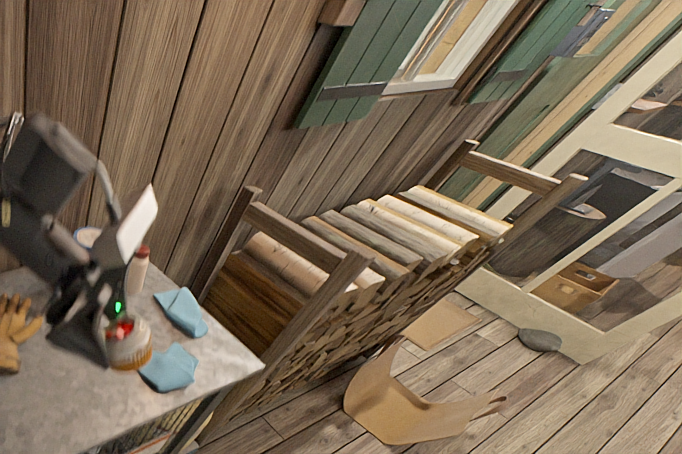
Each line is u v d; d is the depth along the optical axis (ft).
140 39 2.154
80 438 2.023
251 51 2.541
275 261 3.743
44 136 0.949
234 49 2.472
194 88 2.548
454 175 5.612
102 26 2.015
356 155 4.105
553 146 6.766
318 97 2.939
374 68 2.999
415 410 5.873
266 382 4.409
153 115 2.558
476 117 4.739
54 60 2.030
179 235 3.697
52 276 1.192
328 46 2.820
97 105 2.326
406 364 6.570
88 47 2.060
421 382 6.306
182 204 3.362
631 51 5.615
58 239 1.157
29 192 1.044
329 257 2.935
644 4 5.234
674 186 5.573
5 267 2.952
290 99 3.038
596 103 6.168
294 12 2.480
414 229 4.203
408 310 5.064
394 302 4.316
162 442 2.896
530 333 7.077
